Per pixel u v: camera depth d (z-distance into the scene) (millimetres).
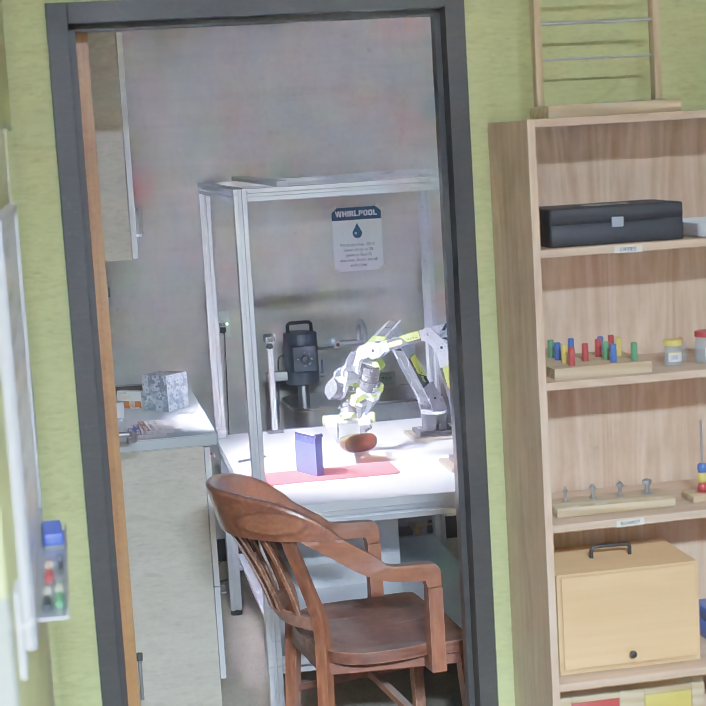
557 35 4101
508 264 4002
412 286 7286
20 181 3908
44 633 3224
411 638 4549
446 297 4196
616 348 3918
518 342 3970
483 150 4101
